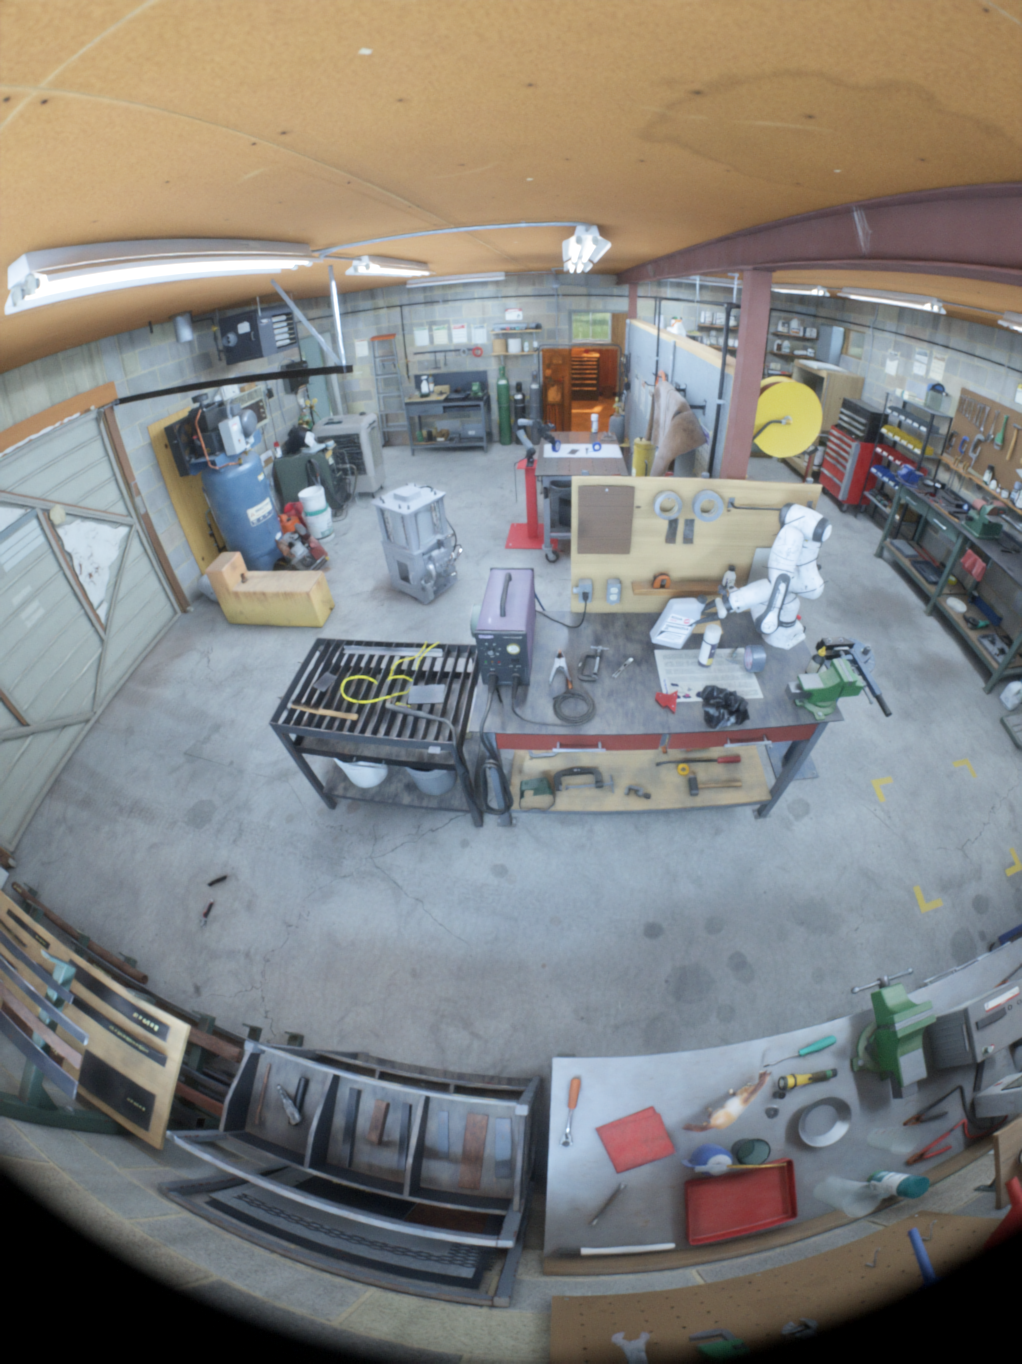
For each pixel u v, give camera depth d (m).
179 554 3.561
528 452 4.127
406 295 6.025
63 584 2.267
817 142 0.467
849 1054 0.600
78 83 0.111
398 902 1.780
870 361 4.702
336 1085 0.607
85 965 0.565
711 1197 0.342
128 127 0.229
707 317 5.892
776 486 1.802
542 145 0.647
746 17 0.202
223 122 0.324
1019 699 2.308
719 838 2.033
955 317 2.982
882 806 2.021
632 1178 0.426
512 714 1.704
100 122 0.189
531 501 4.392
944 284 1.472
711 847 1.996
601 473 3.697
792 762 1.826
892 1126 0.365
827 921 1.559
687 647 1.988
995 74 0.125
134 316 1.880
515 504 5.295
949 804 1.916
